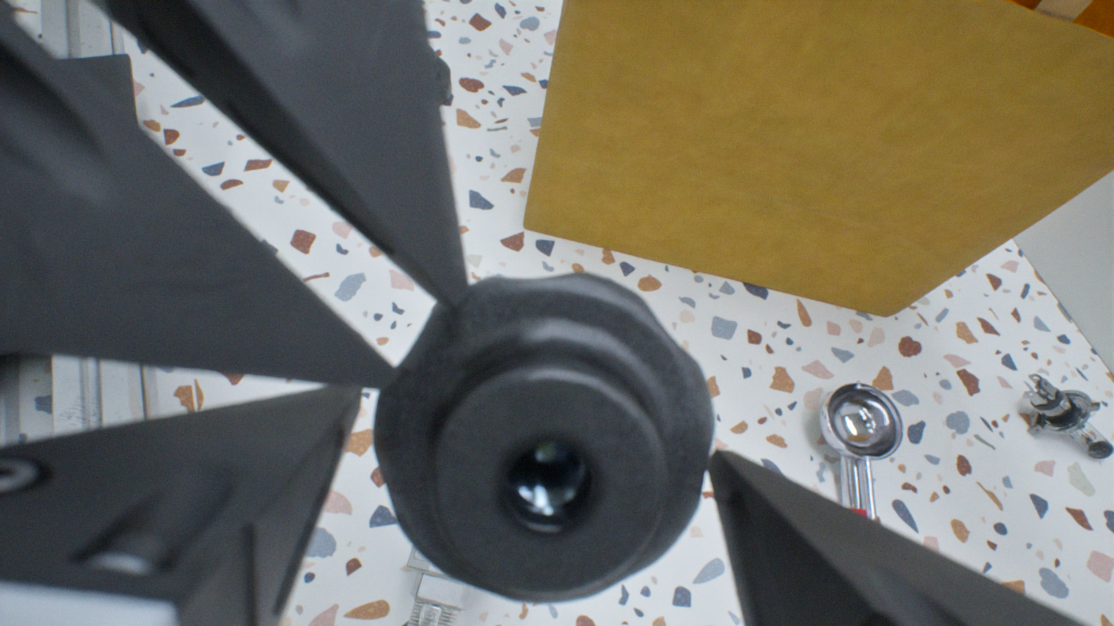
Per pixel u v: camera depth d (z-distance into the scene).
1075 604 0.424
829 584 0.076
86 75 0.057
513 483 0.092
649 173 0.405
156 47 0.081
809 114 0.319
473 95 0.540
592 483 0.086
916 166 0.341
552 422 0.085
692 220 0.443
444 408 0.101
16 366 0.377
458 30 0.573
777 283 0.490
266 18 0.067
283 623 0.344
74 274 0.060
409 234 0.084
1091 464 0.476
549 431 0.085
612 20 0.303
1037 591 0.423
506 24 0.587
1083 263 0.518
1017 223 0.380
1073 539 0.445
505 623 0.362
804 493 0.100
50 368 0.383
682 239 0.462
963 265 0.427
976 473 0.456
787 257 0.460
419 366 0.102
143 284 0.064
